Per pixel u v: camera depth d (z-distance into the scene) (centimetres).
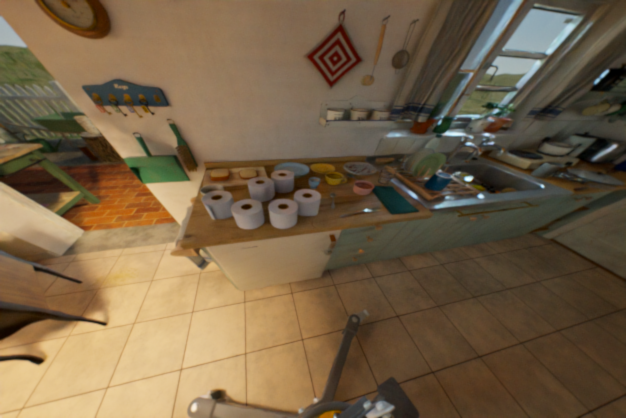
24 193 199.0
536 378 93.7
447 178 83.5
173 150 92.1
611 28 84.9
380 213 76.4
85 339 98.3
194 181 109.5
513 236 160.7
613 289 136.8
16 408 78.1
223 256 75.0
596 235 154.3
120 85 67.5
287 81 78.5
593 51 90.4
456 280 137.0
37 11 52.4
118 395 82.4
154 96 71.9
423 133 115.3
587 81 104.2
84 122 233.2
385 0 65.0
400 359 97.4
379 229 86.3
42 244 128.5
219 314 111.1
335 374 85.1
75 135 334.9
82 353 93.6
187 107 78.5
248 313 112.2
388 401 68.7
